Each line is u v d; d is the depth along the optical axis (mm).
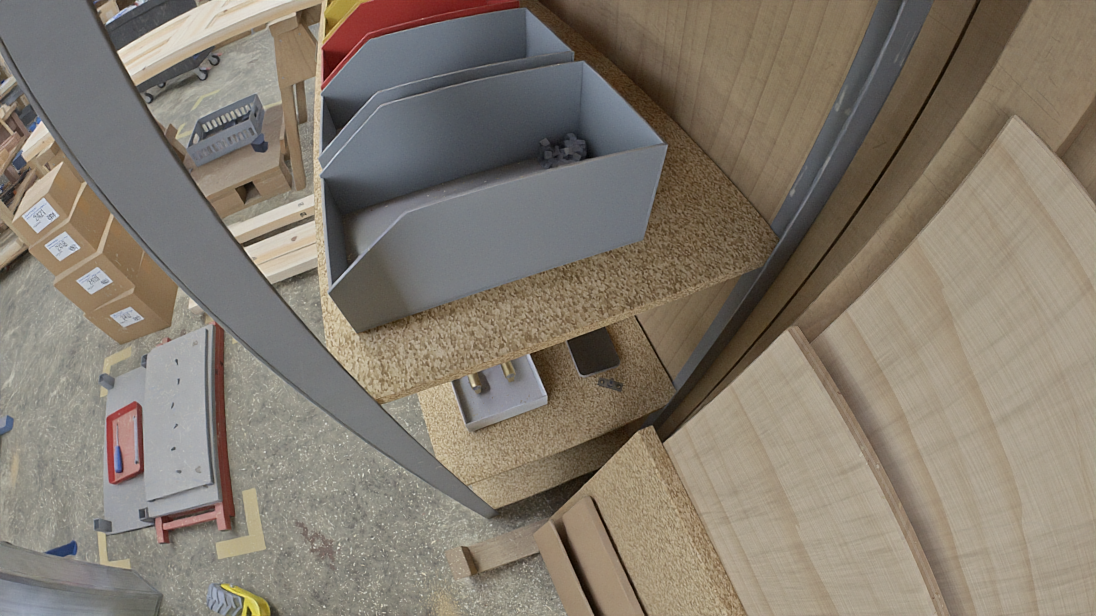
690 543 330
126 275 1057
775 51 284
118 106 75
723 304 492
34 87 52
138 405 1080
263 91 2188
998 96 103
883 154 231
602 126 346
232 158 1593
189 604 797
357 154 323
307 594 876
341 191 345
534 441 640
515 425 653
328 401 250
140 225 106
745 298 395
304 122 1942
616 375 699
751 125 348
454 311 318
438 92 308
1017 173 97
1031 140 87
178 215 112
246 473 1038
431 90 327
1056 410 92
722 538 312
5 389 1053
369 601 885
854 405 206
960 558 136
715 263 344
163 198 104
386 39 379
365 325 303
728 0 303
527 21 413
